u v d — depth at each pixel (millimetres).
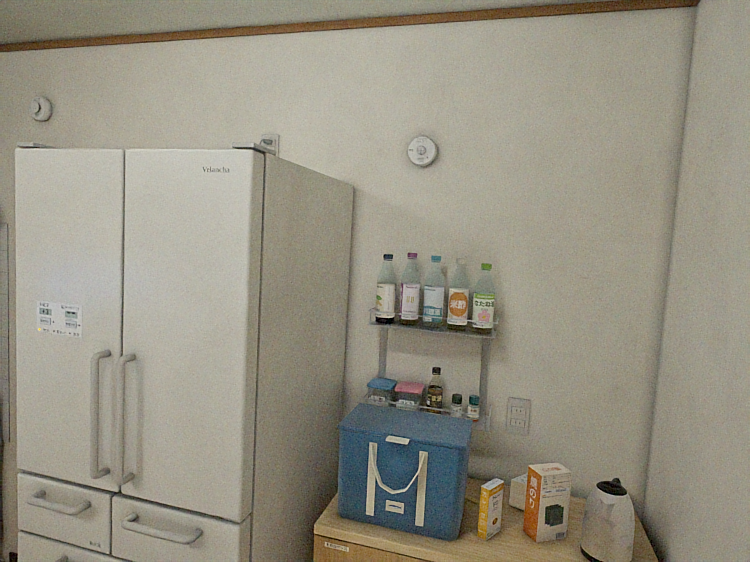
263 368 1264
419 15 1747
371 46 1815
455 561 1335
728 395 1096
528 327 1726
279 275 1311
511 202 1715
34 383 1365
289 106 1921
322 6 1727
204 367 1208
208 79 2012
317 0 1685
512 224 1719
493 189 1729
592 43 1611
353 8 1729
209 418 1214
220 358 1194
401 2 1666
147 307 1243
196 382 1217
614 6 1575
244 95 1971
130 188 1234
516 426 1754
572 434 1709
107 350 1279
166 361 1238
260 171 1176
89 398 1315
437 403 1739
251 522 1281
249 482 1241
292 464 1490
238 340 1176
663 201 1585
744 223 1085
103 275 1275
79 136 2211
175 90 2058
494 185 1727
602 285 1651
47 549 1393
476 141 1734
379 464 1435
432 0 1640
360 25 1809
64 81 2214
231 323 1179
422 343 1836
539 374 1727
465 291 1692
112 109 2152
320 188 1535
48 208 1311
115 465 1240
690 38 1534
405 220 1823
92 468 1261
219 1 1733
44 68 2240
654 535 1521
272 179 1234
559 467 1458
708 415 1194
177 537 1204
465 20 1708
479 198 1744
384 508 1443
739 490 1013
